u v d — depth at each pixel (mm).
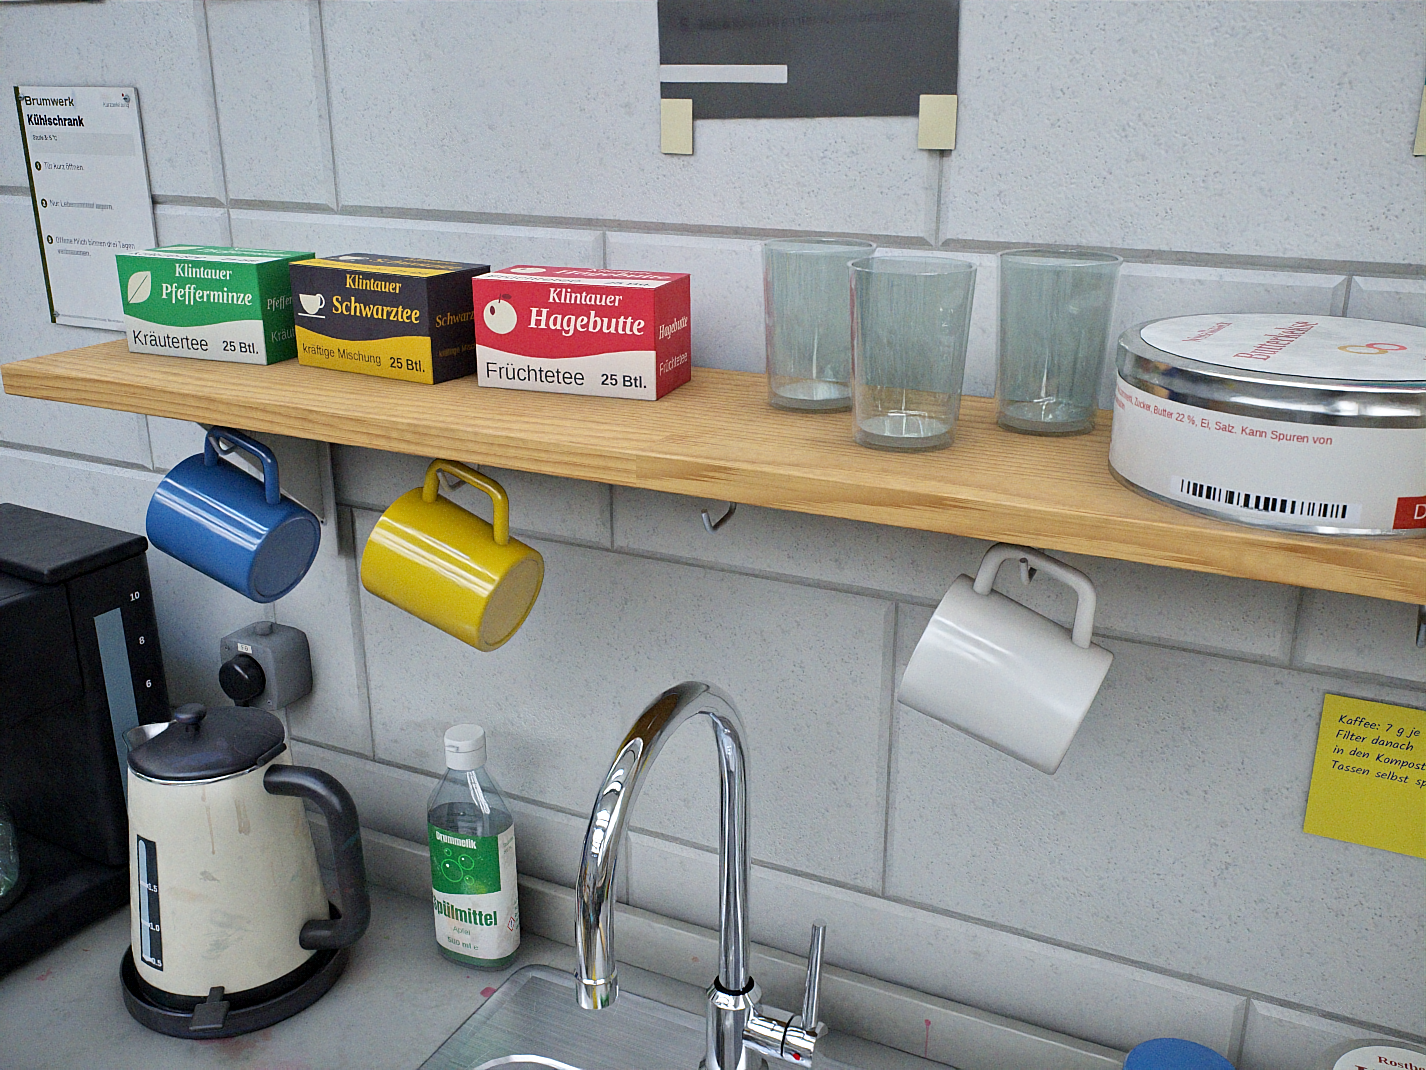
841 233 908
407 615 1186
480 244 1037
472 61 993
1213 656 886
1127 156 815
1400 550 603
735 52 901
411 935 1193
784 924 1103
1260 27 763
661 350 868
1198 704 895
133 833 1057
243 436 957
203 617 1304
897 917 1052
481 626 870
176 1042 1062
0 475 1376
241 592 963
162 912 1053
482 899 1120
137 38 1126
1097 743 935
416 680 1204
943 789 1000
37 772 1230
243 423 883
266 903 1069
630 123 952
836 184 899
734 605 1033
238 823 1044
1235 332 709
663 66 927
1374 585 605
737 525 1010
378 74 1032
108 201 1190
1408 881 869
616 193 973
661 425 811
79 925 1187
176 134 1138
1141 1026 986
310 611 1237
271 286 964
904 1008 1040
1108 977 986
